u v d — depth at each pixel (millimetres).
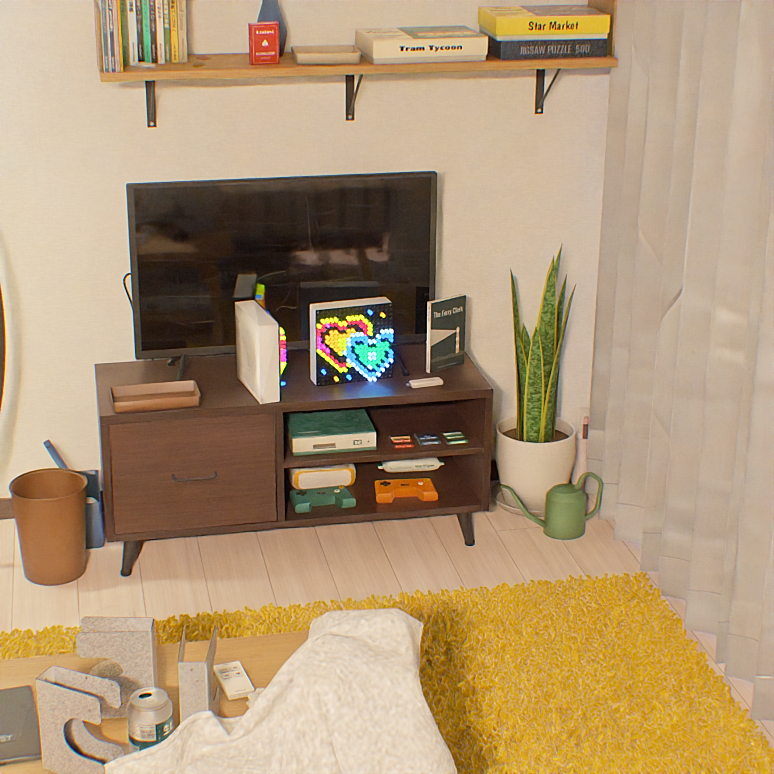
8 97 3674
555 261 3936
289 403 3659
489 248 4048
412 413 4015
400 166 3923
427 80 3860
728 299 3234
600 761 3010
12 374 3910
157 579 3738
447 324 3838
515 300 3978
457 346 3880
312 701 2311
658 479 3685
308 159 3870
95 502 3840
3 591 3678
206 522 3727
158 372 3840
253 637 2723
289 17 3740
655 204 3609
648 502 3707
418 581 3738
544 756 3052
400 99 3864
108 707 2479
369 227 3766
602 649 3418
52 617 3566
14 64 3651
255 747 2399
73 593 3671
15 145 3716
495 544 3921
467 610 3569
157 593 3674
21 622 3544
